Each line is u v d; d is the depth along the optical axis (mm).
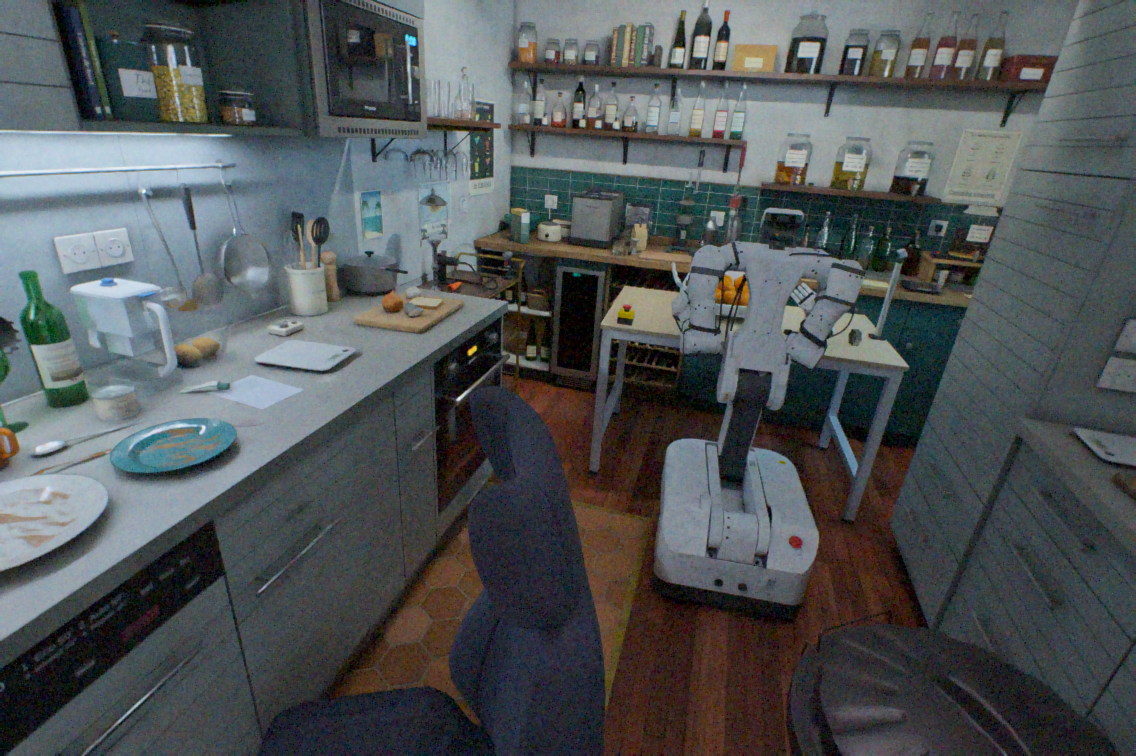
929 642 1029
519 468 645
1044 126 1701
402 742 1035
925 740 834
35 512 926
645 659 1803
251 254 1783
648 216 3456
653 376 3591
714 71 3063
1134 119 1311
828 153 3242
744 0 3089
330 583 1425
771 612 1940
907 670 946
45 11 942
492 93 3334
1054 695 950
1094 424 1498
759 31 3121
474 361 2070
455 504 2130
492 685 995
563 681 611
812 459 3034
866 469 2413
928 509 2030
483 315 2063
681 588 1974
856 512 2498
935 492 1998
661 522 1960
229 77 1559
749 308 1952
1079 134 1516
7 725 754
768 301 1908
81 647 834
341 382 1467
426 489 1867
